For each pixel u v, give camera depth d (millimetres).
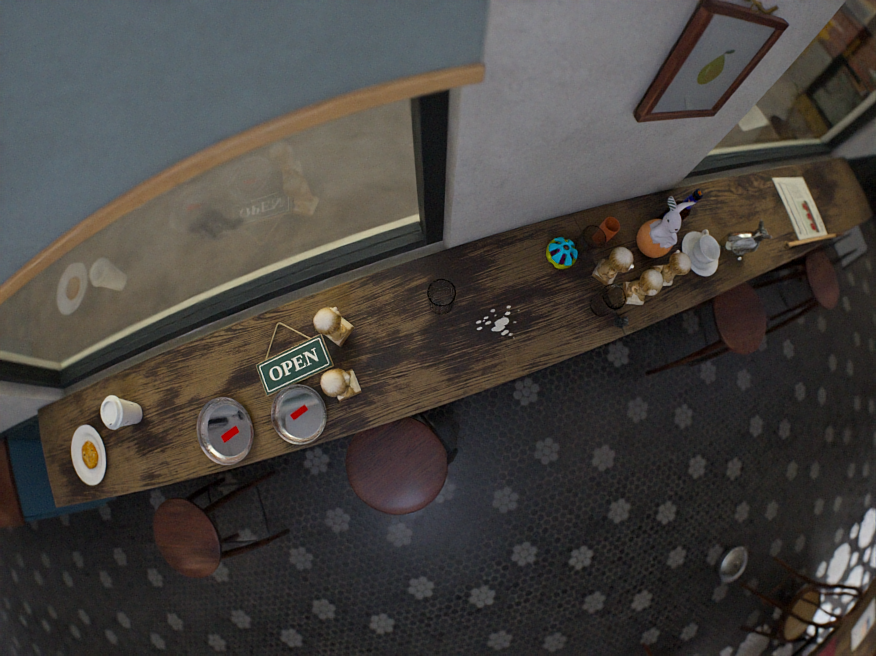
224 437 913
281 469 1799
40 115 194
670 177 991
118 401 815
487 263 1016
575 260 971
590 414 1873
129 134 289
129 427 908
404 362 962
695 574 1671
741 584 1619
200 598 1616
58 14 126
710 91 536
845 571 1564
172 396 932
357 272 1065
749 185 1104
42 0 104
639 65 481
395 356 964
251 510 1748
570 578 1694
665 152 818
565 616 1645
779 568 1637
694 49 416
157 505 1724
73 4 129
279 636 1593
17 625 1314
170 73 252
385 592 1677
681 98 551
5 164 203
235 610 1614
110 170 315
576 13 363
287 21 261
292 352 957
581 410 1877
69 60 171
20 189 243
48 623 1400
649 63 477
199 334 1024
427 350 968
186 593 1616
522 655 1594
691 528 1735
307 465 1807
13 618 1325
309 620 1626
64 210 318
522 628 1633
